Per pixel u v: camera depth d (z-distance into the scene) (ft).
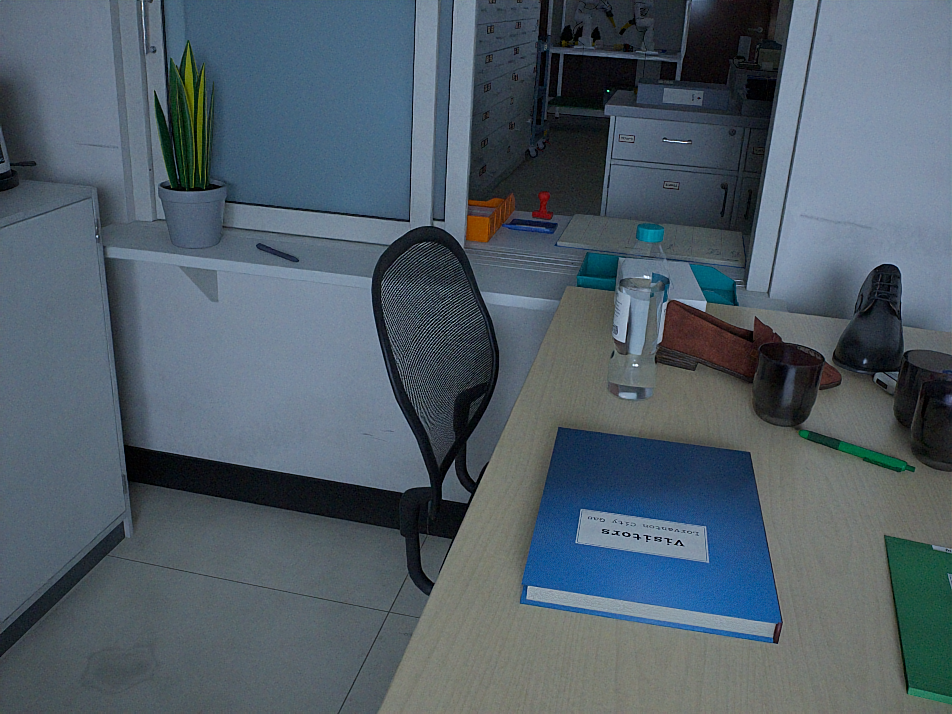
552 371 4.060
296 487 7.174
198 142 6.042
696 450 3.271
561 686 2.221
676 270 4.758
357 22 5.973
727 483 3.058
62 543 5.958
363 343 6.622
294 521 7.132
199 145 6.043
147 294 6.888
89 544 6.271
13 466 5.379
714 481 3.067
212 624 5.943
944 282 5.560
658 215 11.506
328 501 7.153
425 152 6.158
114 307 6.999
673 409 3.755
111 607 6.037
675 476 3.085
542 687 2.214
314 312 6.621
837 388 4.052
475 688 2.199
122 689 5.348
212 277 6.622
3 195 5.498
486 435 6.668
